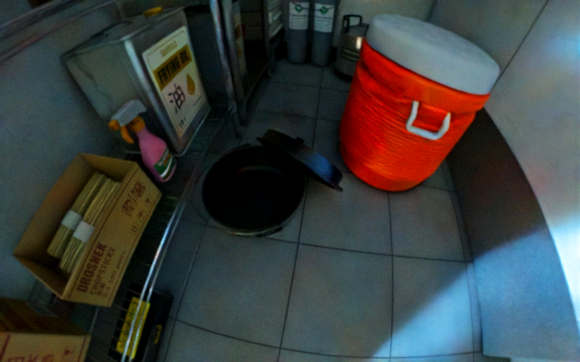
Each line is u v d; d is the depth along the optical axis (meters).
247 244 0.608
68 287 0.236
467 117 0.420
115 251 0.347
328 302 0.520
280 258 0.587
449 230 0.631
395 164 0.579
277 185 0.663
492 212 0.513
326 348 0.454
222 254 0.589
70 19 0.134
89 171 0.443
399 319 0.486
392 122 0.491
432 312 0.488
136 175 0.385
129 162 0.379
